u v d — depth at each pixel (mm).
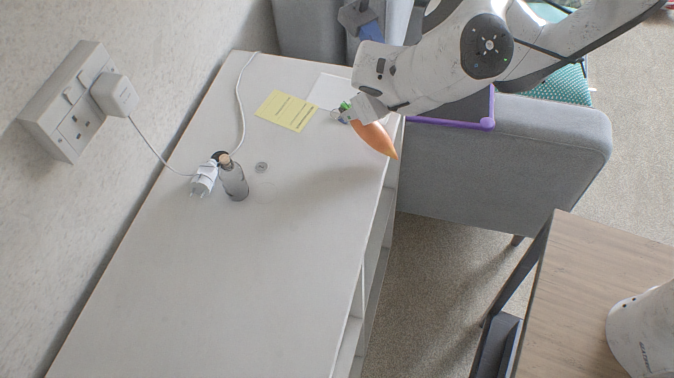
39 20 558
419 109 622
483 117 1080
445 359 1383
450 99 567
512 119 1095
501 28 508
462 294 1488
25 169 581
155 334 679
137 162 802
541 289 790
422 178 1289
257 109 911
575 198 1205
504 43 511
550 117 1093
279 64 979
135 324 688
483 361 1233
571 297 780
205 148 864
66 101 583
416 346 1406
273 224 771
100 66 628
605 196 1663
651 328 651
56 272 667
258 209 788
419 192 1350
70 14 601
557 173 1129
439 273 1530
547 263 814
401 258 1564
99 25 654
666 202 1640
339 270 723
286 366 648
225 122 897
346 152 847
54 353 695
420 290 1501
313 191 804
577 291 785
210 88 948
